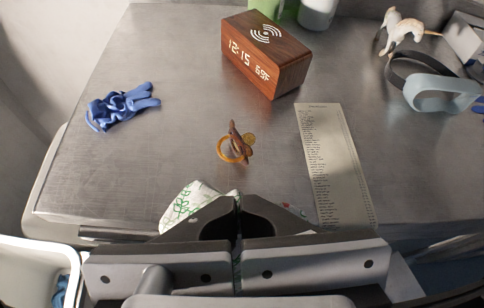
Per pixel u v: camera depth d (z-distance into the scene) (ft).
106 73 1.351
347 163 1.140
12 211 2.774
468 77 1.598
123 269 0.212
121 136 1.139
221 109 1.265
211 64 1.440
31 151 3.141
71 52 2.207
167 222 0.946
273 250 0.223
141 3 1.763
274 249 0.224
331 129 1.239
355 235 0.237
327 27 1.702
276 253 0.218
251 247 0.230
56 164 1.039
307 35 1.663
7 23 1.858
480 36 1.518
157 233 1.081
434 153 1.211
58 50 2.177
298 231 0.311
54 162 1.043
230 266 0.214
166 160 1.090
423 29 1.274
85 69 2.394
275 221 0.344
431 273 3.444
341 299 0.171
